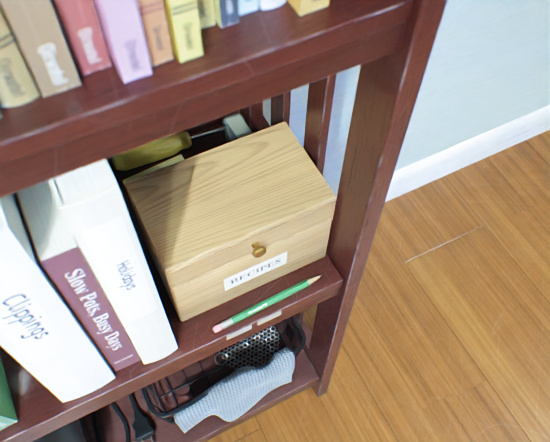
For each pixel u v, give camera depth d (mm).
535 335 1092
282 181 569
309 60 339
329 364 884
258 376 837
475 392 1035
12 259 366
